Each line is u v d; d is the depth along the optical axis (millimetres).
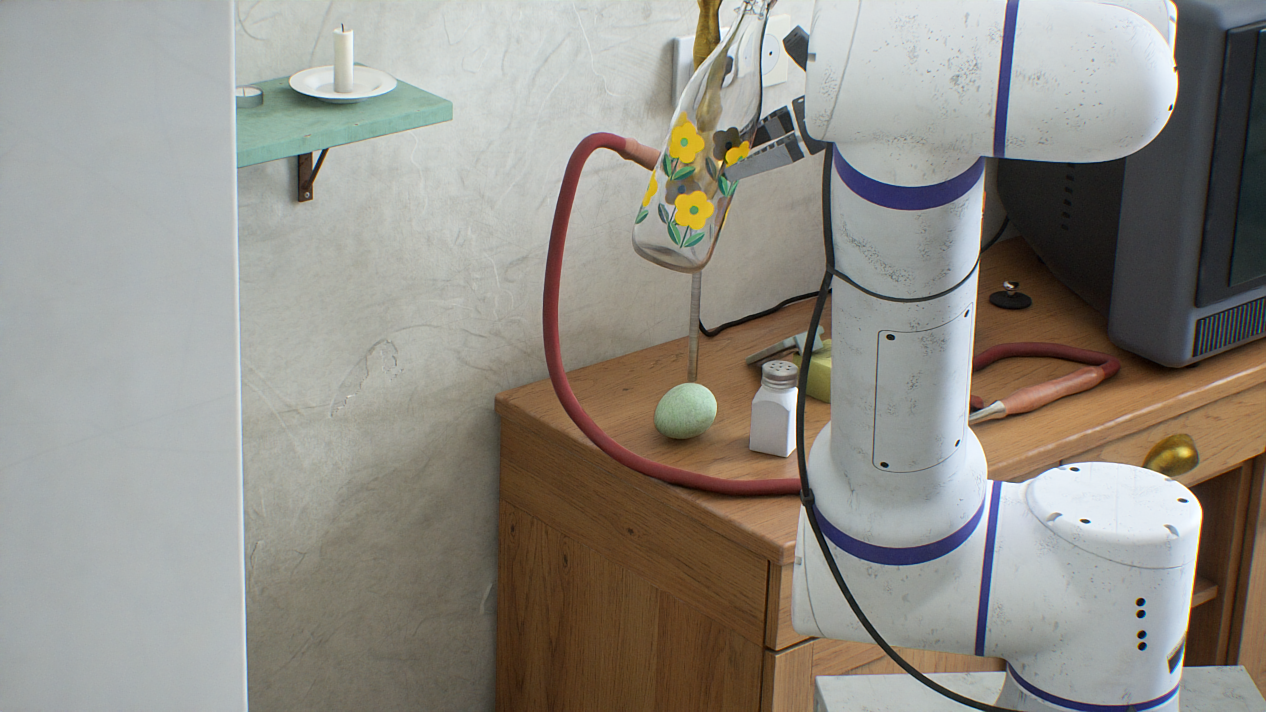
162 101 275
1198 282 3257
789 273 3510
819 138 2085
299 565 3134
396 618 3258
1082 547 2427
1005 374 3316
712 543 2989
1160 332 3294
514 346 3242
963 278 2200
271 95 2844
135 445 286
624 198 3282
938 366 2262
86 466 283
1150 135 2043
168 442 289
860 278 2196
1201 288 3258
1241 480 3475
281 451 3065
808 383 3233
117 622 292
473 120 3093
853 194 2133
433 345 3160
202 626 300
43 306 273
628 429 3138
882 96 2034
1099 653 2458
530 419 3174
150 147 276
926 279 2176
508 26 3082
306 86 2831
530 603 3279
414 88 2879
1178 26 3168
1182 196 3222
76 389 279
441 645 3320
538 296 3242
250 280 2962
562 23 3132
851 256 2187
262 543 3089
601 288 3304
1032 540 2458
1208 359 3378
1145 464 3285
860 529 2403
